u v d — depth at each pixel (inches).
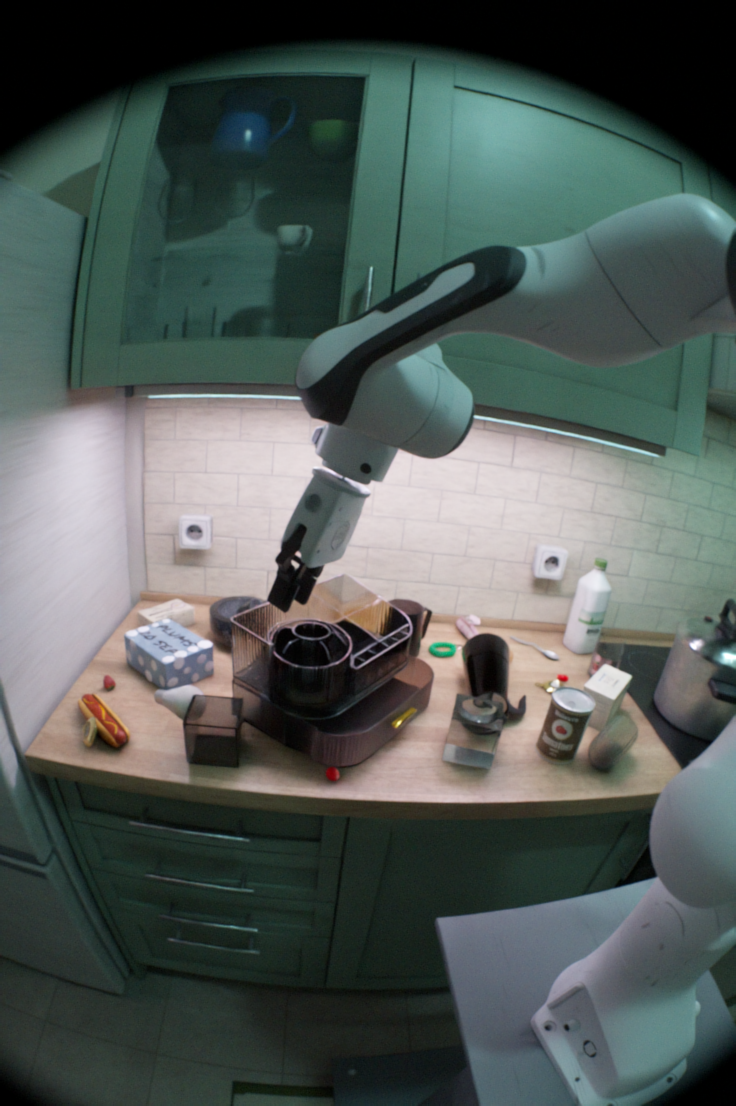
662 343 10.97
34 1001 37.13
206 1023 40.82
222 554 47.40
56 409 28.70
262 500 45.29
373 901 35.34
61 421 29.75
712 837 8.47
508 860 34.00
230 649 42.23
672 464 43.15
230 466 43.92
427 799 28.70
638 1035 11.67
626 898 21.64
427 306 13.22
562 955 18.88
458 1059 38.18
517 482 44.55
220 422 42.20
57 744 28.94
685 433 30.00
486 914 21.40
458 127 21.30
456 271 12.55
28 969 40.72
